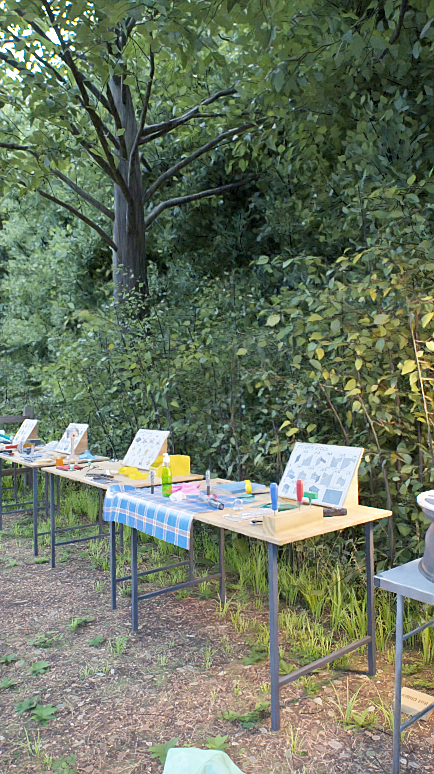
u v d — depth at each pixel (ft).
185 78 35.034
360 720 6.729
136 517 8.936
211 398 15.775
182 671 8.067
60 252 38.427
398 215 9.821
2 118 57.408
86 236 38.908
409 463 9.284
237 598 10.713
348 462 8.165
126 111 23.854
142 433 13.392
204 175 30.423
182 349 15.632
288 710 7.033
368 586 7.908
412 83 16.704
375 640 8.495
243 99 26.162
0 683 7.799
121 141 22.907
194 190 31.339
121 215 23.679
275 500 6.631
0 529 16.693
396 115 15.209
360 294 13.308
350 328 11.438
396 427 10.106
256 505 8.303
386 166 16.208
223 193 33.405
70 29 16.724
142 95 34.031
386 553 10.115
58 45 20.073
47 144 18.186
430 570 5.539
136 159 23.953
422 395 8.659
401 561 9.714
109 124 36.236
